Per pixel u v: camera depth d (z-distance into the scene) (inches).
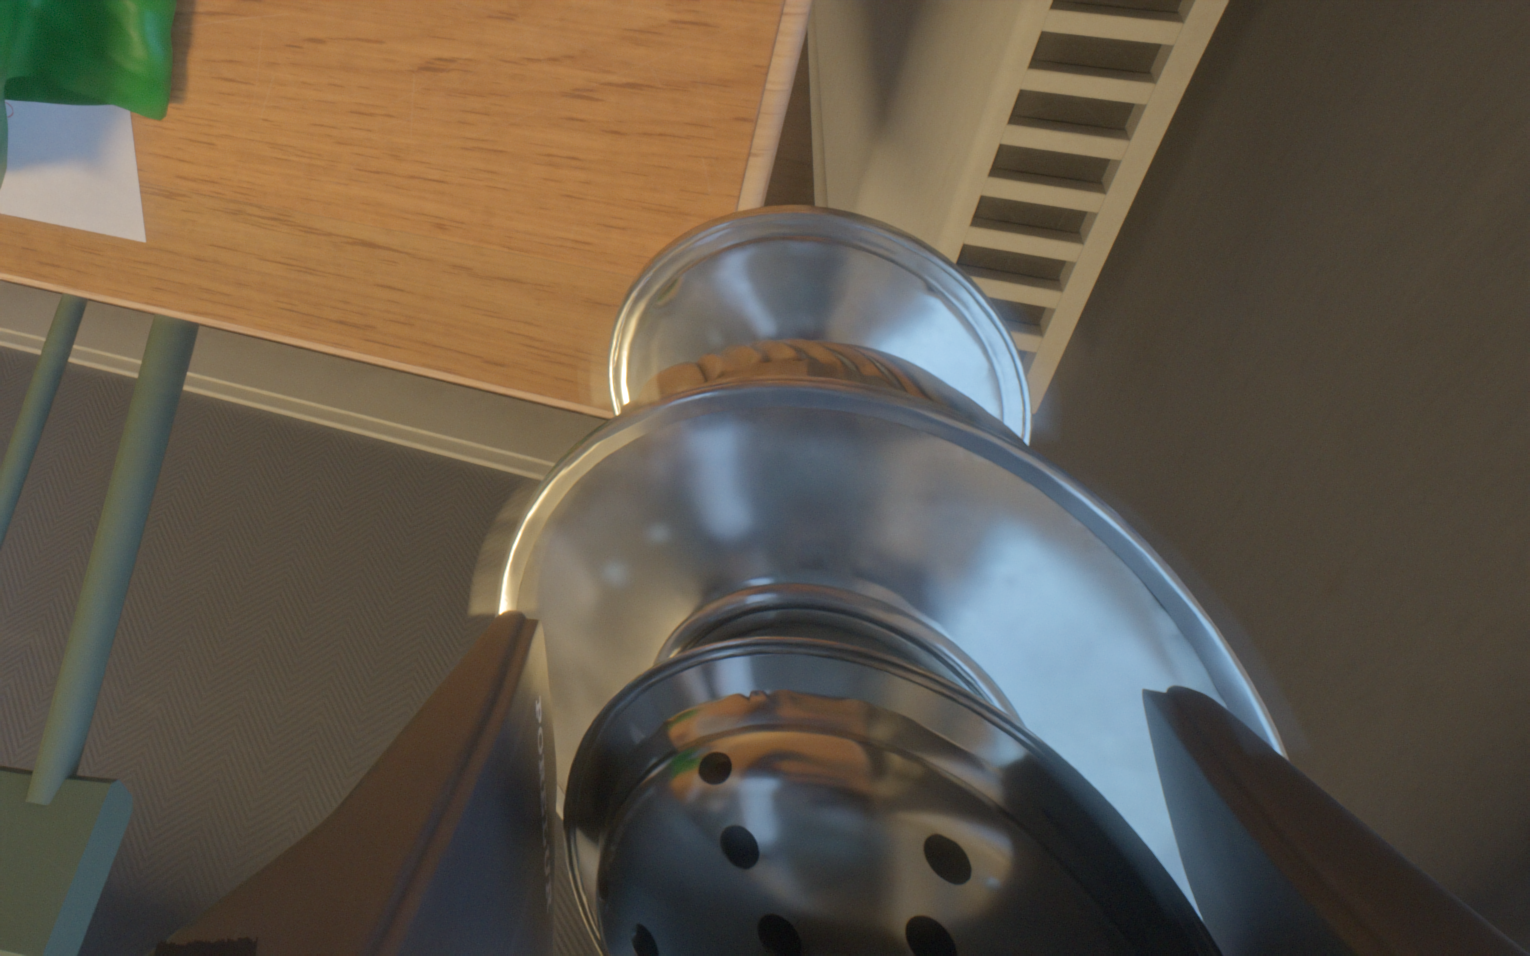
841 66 22.94
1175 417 17.11
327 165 13.96
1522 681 11.87
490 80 12.56
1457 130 12.90
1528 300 11.94
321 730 45.27
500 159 13.07
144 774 44.47
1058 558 3.67
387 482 53.61
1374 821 13.33
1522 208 12.12
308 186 14.24
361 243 14.44
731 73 11.60
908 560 3.80
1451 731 12.49
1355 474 13.58
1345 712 13.60
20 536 52.78
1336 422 13.91
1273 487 14.81
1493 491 12.09
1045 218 16.88
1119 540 3.63
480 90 12.67
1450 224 12.79
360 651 47.58
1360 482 13.50
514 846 3.03
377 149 13.58
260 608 49.29
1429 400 12.77
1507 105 12.44
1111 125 15.88
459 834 2.68
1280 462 14.73
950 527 3.76
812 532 3.90
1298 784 2.67
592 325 13.88
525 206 13.29
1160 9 14.93
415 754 2.91
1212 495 15.99
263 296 15.53
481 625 48.09
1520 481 11.87
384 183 13.81
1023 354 18.15
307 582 50.06
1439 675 12.57
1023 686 3.70
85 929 20.15
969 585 3.74
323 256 14.77
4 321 62.47
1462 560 12.35
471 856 2.73
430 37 12.53
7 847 21.27
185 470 54.84
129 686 47.12
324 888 2.48
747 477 3.99
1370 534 13.33
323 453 55.05
